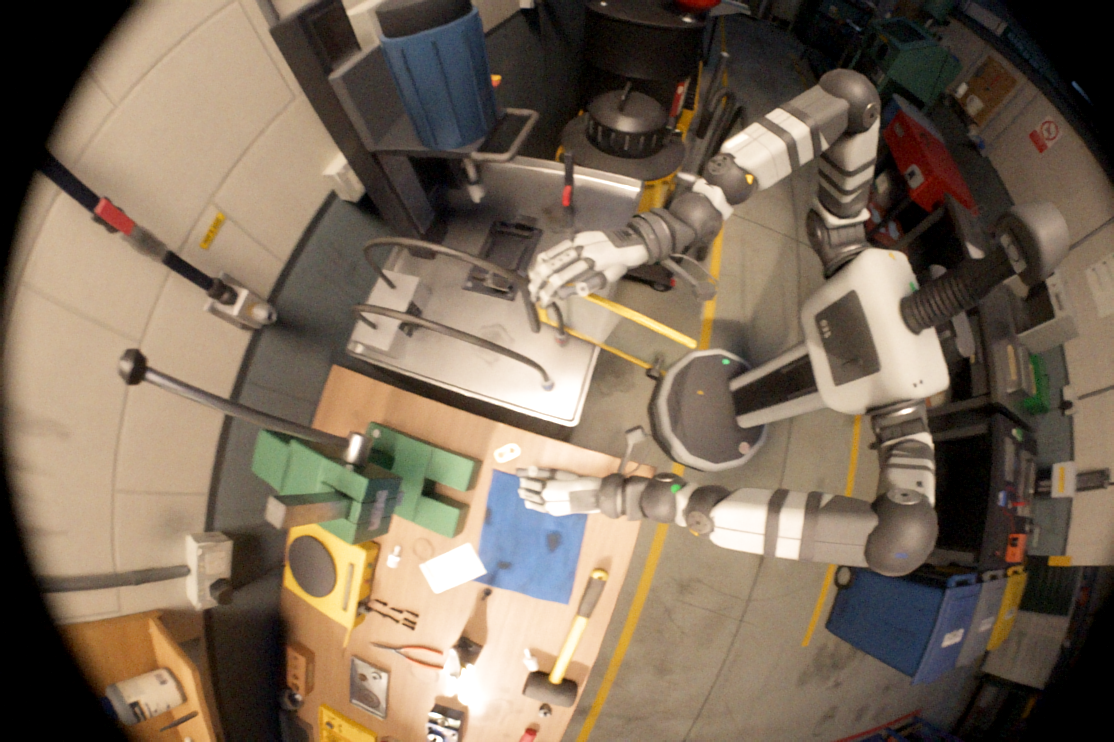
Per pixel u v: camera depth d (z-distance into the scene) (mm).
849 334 469
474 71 298
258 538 472
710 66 2454
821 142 287
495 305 758
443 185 852
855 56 1692
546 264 346
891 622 839
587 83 1336
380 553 569
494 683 505
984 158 909
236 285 359
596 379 1596
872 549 218
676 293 1719
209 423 352
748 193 344
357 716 443
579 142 1067
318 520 241
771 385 1021
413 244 375
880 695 1048
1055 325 488
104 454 141
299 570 476
